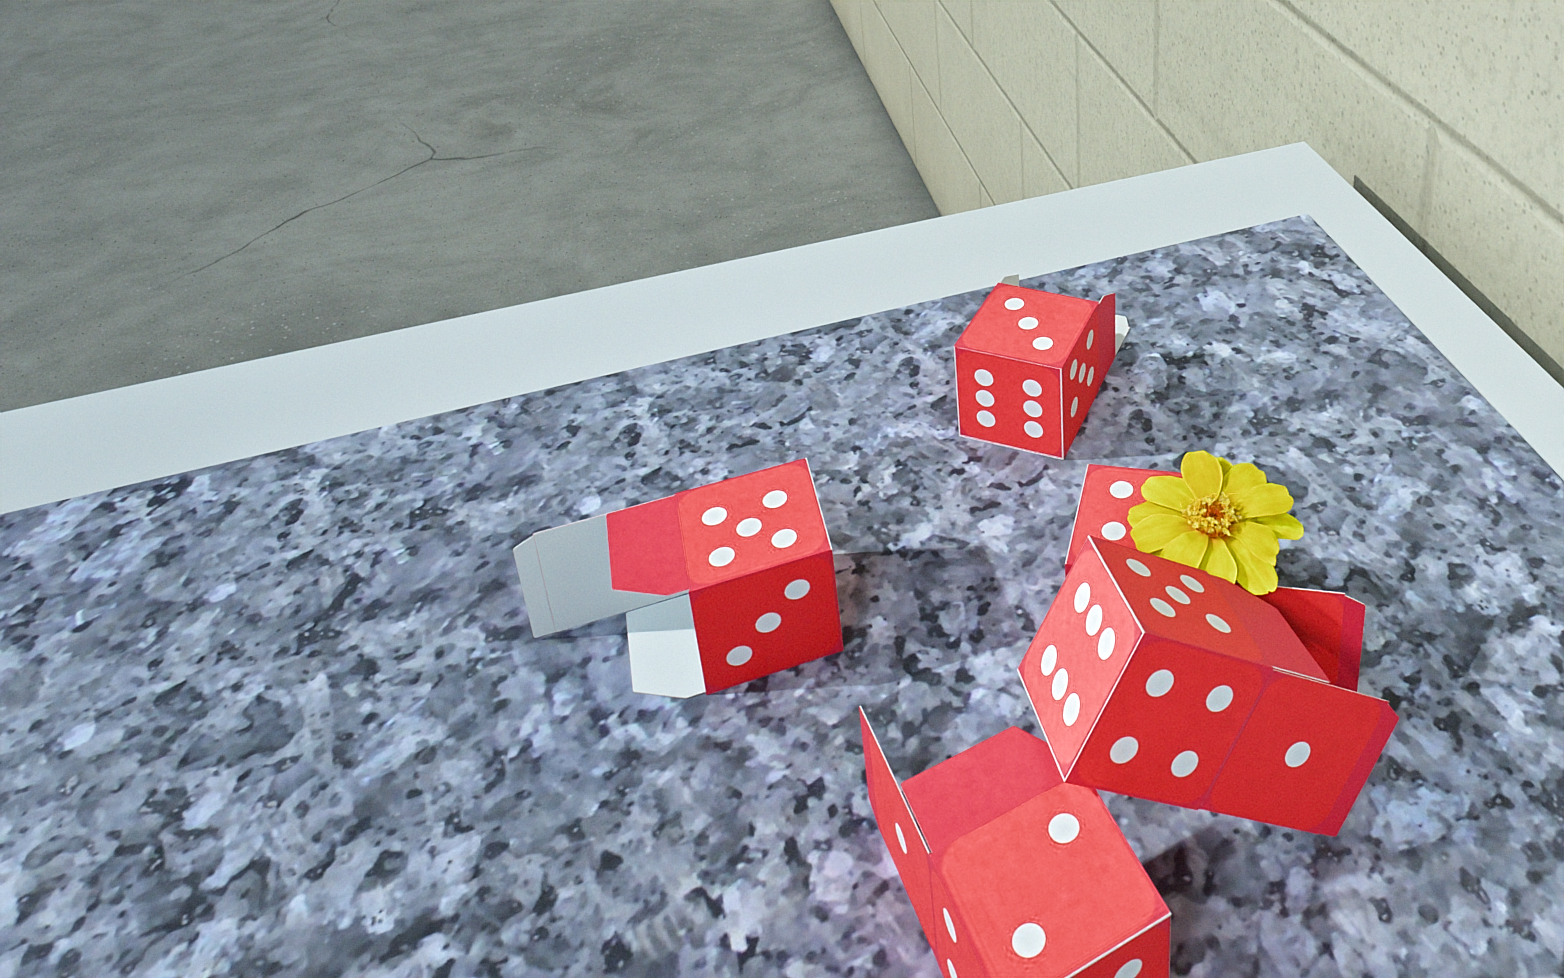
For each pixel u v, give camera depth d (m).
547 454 0.605
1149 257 0.749
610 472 0.595
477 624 0.520
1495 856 0.439
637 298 0.713
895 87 2.386
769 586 0.485
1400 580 0.543
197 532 0.561
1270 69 0.980
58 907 0.421
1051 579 0.542
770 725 0.481
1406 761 0.470
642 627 0.518
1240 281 0.729
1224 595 0.454
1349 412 0.634
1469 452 0.610
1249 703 0.419
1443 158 0.785
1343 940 0.414
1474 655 0.510
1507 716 0.486
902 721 0.483
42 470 0.595
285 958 0.407
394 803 0.453
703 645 0.483
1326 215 0.792
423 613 0.524
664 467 0.598
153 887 0.427
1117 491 0.517
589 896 0.425
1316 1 0.899
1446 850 0.441
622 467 0.598
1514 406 0.640
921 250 0.756
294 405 0.635
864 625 0.521
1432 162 0.797
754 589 0.482
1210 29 1.069
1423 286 0.728
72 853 0.437
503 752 0.470
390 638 0.514
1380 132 0.848
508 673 0.500
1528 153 0.709
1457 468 0.601
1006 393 0.598
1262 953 0.411
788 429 0.621
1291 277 0.733
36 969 0.404
